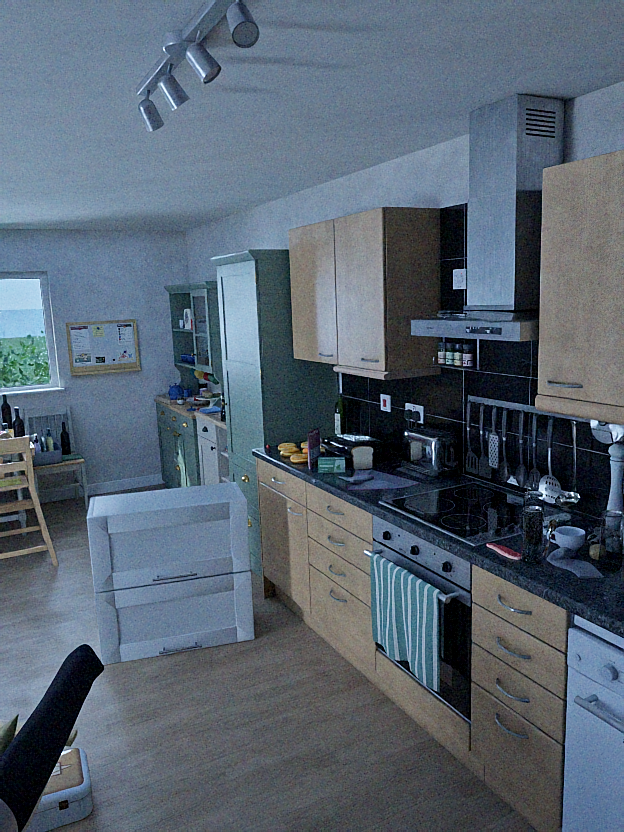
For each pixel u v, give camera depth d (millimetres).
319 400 3981
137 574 3242
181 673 3180
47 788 2266
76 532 5204
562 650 1890
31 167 3154
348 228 3126
